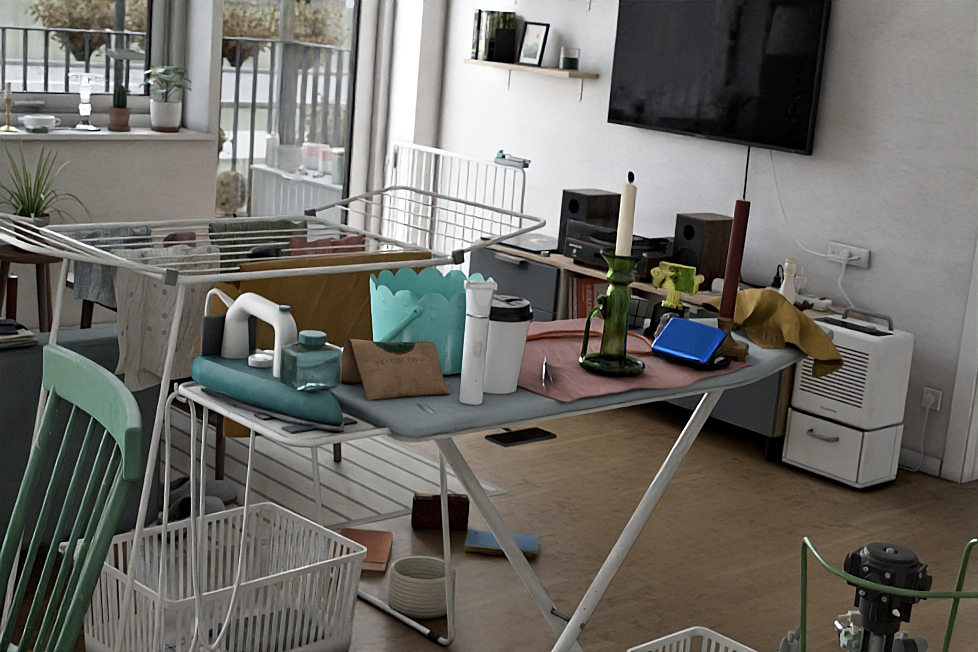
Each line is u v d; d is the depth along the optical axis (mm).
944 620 3706
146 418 3457
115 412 1936
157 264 2729
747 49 5265
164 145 5800
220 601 3386
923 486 4787
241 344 2042
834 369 2602
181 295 2664
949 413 4863
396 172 6723
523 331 2081
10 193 5176
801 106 5112
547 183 6193
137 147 5725
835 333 4673
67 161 5547
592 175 5993
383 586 3623
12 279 3478
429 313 2127
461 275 2294
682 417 5361
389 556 3810
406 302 2128
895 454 4751
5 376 3201
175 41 5955
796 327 2541
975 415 4812
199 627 2207
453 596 3486
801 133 5121
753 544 4128
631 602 3654
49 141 5482
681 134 5529
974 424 4820
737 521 4305
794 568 3973
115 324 5813
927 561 4110
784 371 4798
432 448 4750
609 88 5882
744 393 4898
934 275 4861
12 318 3499
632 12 5659
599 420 5232
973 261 4751
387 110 6734
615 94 5761
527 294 5649
